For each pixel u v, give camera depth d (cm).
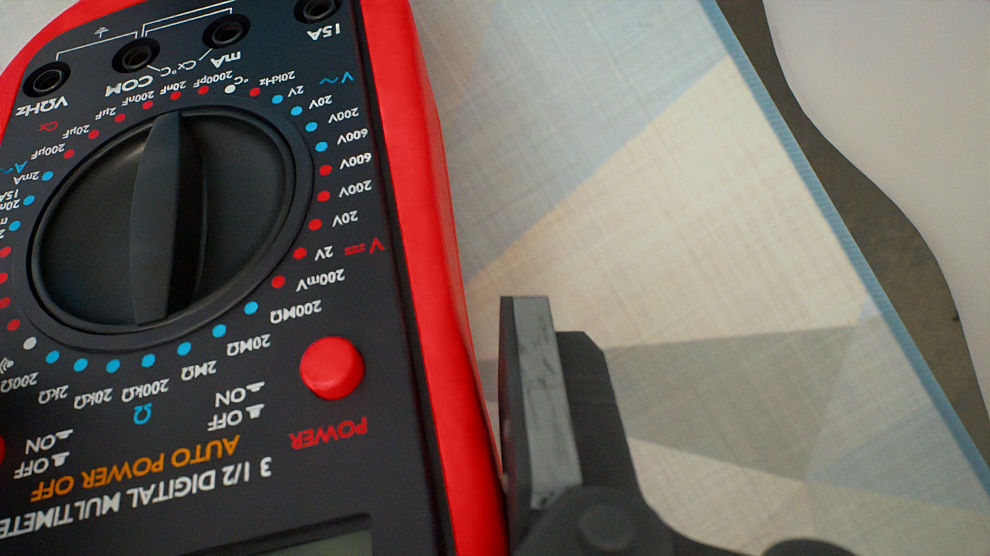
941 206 16.4
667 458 19.1
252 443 9.6
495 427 19.3
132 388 10.4
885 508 18.8
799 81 17.6
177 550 9.0
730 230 18.6
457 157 18.8
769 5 17.8
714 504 19.1
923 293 88.7
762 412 18.8
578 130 18.6
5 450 10.2
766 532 19.0
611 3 18.3
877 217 88.4
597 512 6.7
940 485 18.7
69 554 9.2
